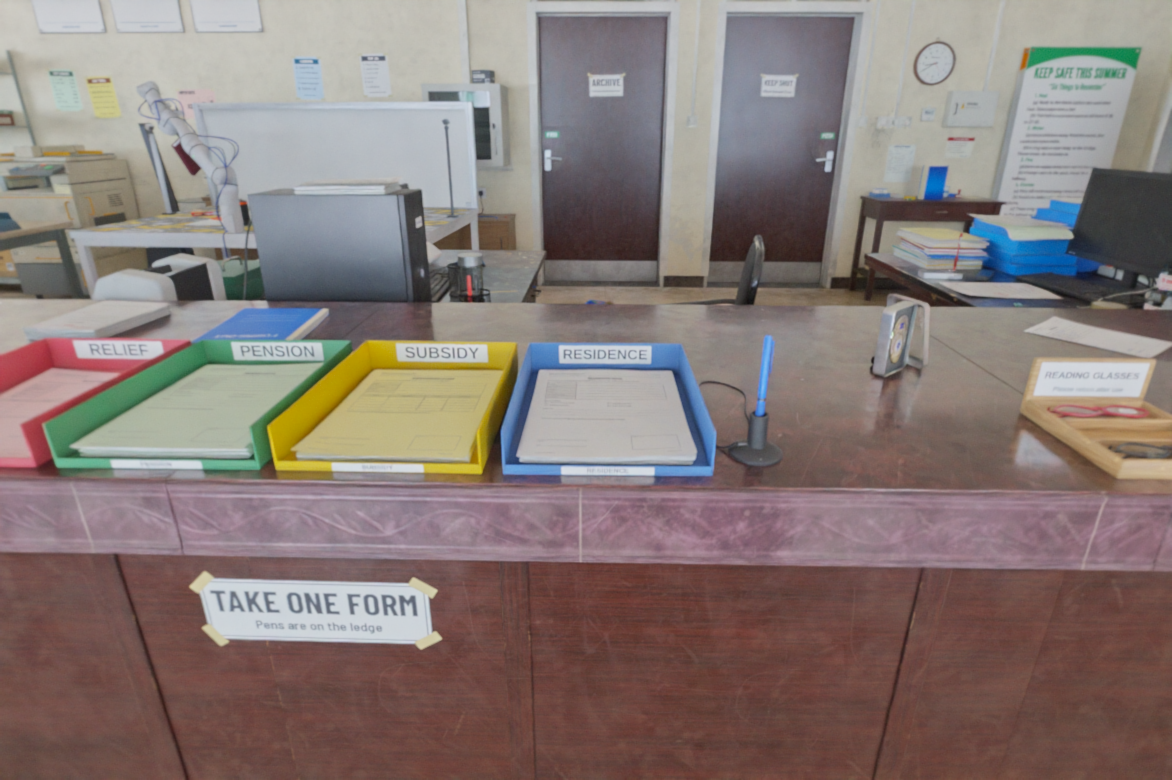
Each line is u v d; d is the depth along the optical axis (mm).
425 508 767
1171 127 4833
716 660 994
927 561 777
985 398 1002
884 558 778
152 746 1091
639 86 5095
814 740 1051
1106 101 4807
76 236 3439
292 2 4795
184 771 1106
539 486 757
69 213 4709
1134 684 993
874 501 750
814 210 5410
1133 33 4741
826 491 750
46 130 5164
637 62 5032
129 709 1061
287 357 1085
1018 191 5044
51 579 966
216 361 1090
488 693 1029
